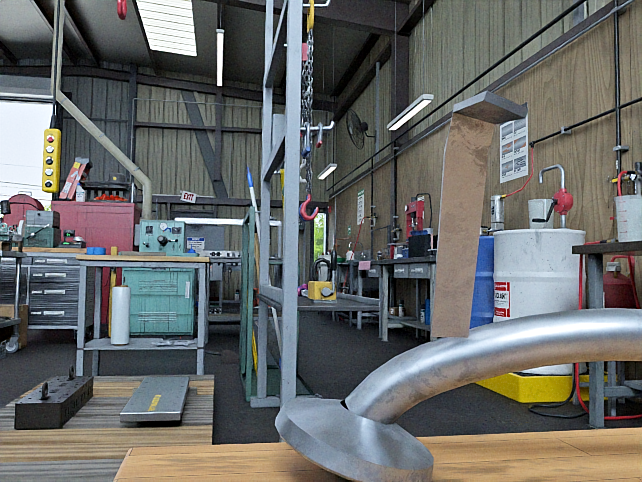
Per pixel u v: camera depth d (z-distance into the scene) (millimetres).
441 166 6246
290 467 333
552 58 4178
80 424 2145
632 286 2999
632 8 3359
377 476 279
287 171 1974
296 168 1980
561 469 335
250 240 3208
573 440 396
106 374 3926
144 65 12201
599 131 3637
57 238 5673
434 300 296
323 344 5804
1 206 5578
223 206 12444
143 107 12244
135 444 1911
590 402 2745
